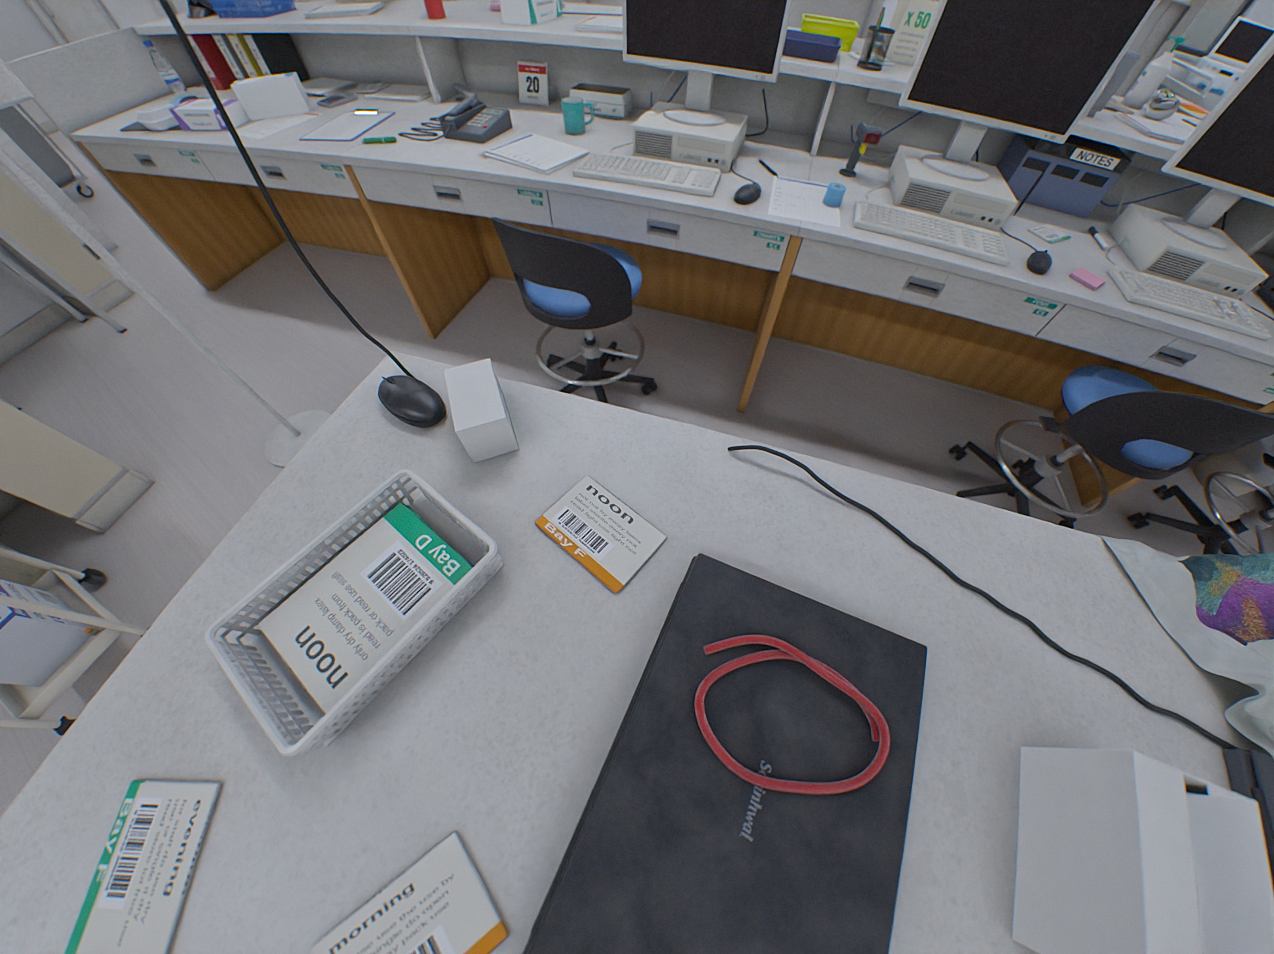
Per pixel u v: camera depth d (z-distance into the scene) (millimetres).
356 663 357
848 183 1250
